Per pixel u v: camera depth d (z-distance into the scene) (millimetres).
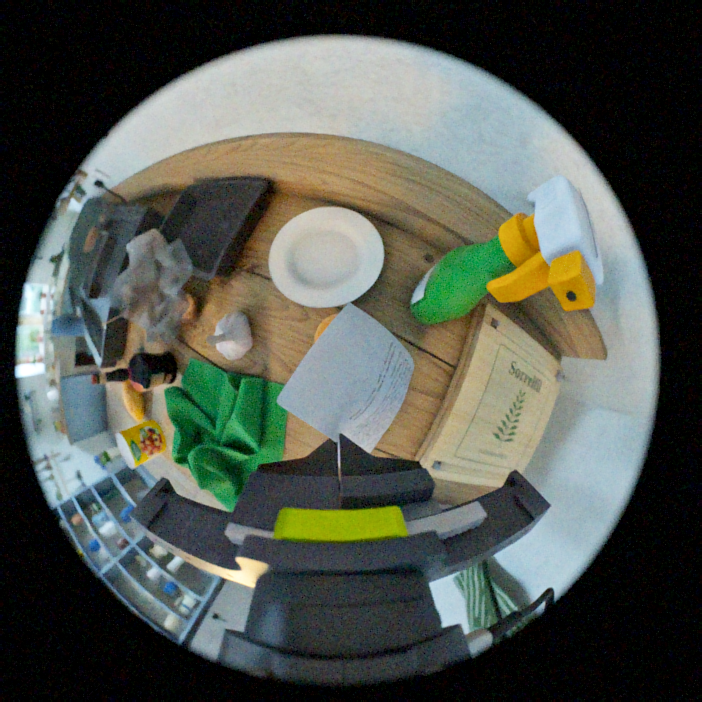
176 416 246
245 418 233
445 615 203
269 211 241
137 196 239
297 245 237
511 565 200
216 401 266
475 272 111
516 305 222
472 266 111
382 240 234
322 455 94
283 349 255
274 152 141
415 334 241
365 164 136
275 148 133
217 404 267
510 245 68
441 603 275
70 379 725
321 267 239
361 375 154
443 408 231
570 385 288
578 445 236
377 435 217
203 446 227
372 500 61
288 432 264
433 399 245
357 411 149
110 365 262
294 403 113
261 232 245
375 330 203
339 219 220
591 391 203
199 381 261
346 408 130
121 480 1050
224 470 239
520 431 202
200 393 257
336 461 87
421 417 248
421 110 54
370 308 243
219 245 248
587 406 249
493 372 201
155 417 284
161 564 615
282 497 58
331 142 115
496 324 189
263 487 62
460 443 211
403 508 61
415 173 122
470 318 233
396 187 155
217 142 119
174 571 604
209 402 261
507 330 195
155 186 205
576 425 275
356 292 224
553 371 190
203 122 75
